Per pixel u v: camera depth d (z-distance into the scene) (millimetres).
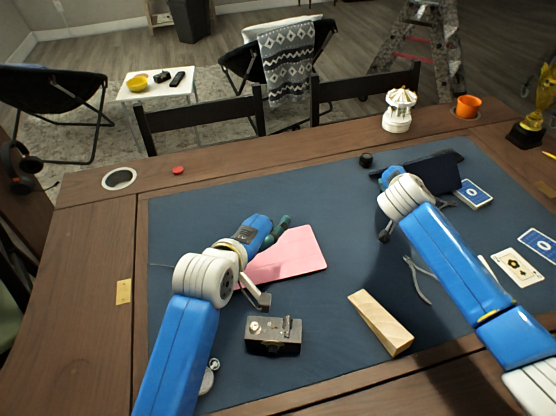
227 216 905
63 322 709
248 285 553
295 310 710
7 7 3813
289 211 908
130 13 4269
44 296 755
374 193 943
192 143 2448
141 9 4273
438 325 672
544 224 838
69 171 2263
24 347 676
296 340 624
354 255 800
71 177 1050
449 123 1168
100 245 854
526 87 2681
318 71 3201
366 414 568
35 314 725
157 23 4050
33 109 2138
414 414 564
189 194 972
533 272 743
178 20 3689
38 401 609
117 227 895
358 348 649
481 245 803
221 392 603
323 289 741
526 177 962
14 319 1036
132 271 796
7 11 3784
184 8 3542
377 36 3766
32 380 633
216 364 631
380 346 649
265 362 638
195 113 1192
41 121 2755
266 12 4529
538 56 3261
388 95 1099
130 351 662
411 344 649
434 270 520
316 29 2081
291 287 748
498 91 2822
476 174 980
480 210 881
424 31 3842
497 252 787
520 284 724
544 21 3862
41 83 1942
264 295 538
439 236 525
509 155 1035
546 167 989
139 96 2096
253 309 715
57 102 2117
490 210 880
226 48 3696
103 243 859
